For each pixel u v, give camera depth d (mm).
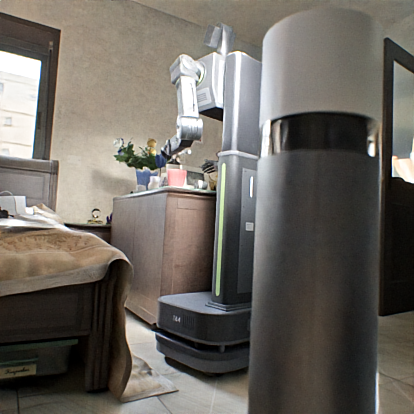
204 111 1669
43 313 1154
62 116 3316
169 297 1649
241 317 1405
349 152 636
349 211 631
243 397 1244
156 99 3776
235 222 1475
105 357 1232
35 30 3230
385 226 2700
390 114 2795
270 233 677
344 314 615
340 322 616
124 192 3571
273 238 668
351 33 652
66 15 3368
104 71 3521
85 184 3392
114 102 3557
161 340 1527
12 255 1095
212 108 1624
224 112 1559
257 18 3886
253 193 1551
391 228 2777
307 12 667
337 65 646
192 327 1398
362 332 625
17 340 1116
